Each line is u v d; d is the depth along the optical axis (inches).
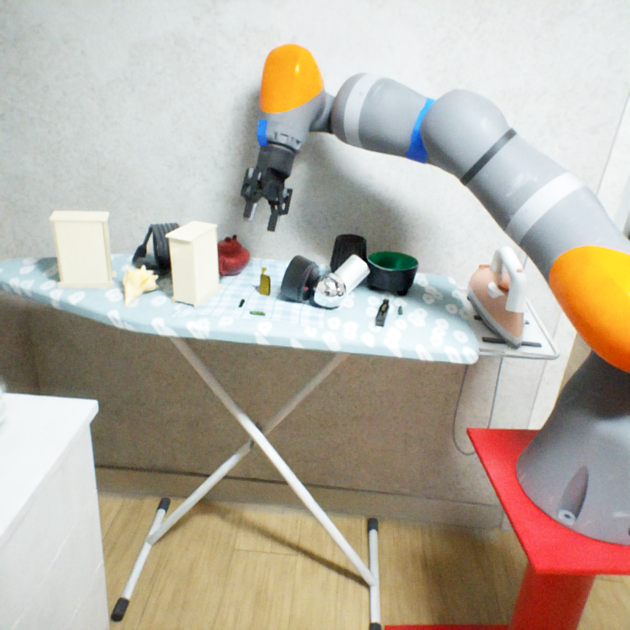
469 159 37.45
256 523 72.92
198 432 71.79
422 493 73.82
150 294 49.48
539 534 38.11
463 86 52.37
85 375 68.98
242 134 55.40
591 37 50.24
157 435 72.37
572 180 36.85
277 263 57.63
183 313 46.80
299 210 58.34
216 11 51.04
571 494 38.94
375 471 72.77
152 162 57.18
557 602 44.40
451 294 54.03
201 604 63.10
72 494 38.91
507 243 58.53
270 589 65.12
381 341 45.15
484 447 45.24
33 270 51.98
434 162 41.23
